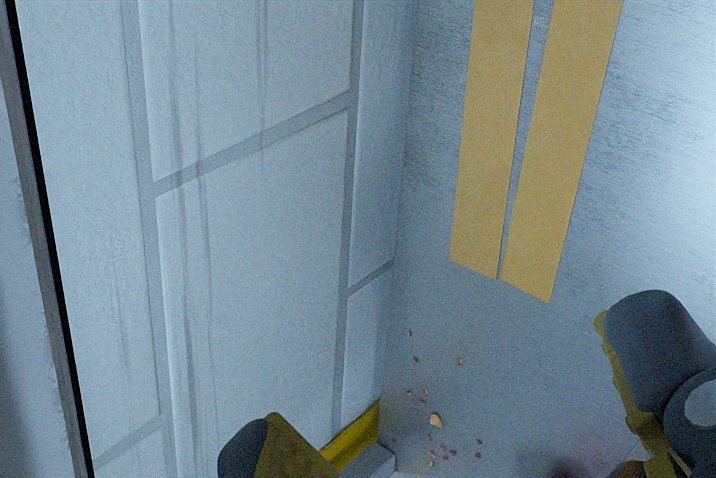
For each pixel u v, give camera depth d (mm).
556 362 756
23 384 207
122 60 527
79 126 522
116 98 535
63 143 518
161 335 659
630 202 646
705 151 593
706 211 610
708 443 108
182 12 548
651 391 120
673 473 109
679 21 569
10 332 197
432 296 821
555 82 644
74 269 564
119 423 659
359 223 808
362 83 725
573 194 673
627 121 621
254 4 593
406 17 735
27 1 464
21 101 185
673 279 649
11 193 183
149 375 664
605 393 735
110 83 527
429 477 937
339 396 918
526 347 771
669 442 113
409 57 762
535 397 789
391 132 788
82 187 542
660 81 593
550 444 801
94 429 640
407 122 754
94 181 548
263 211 691
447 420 880
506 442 837
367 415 972
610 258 677
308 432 892
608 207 660
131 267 603
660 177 622
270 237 712
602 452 764
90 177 544
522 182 699
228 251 677
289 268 750
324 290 808
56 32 485
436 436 902
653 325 130
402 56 753
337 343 870
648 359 125
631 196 643
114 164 555
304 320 802
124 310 614
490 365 809
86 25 498
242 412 783
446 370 851
